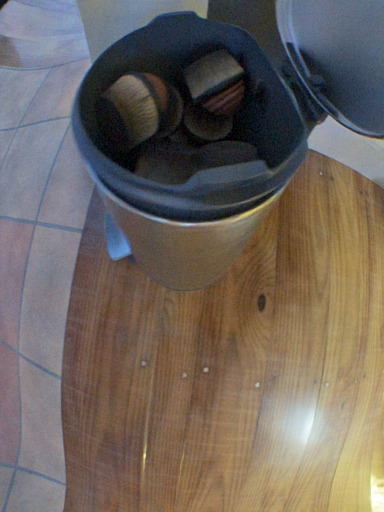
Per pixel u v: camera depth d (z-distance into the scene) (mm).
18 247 416
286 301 436
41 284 407
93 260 425
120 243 395
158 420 382
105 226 407
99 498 327
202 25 198
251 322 425
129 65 218
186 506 344
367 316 443
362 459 374
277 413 397
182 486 356
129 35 178
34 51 544
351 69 135
